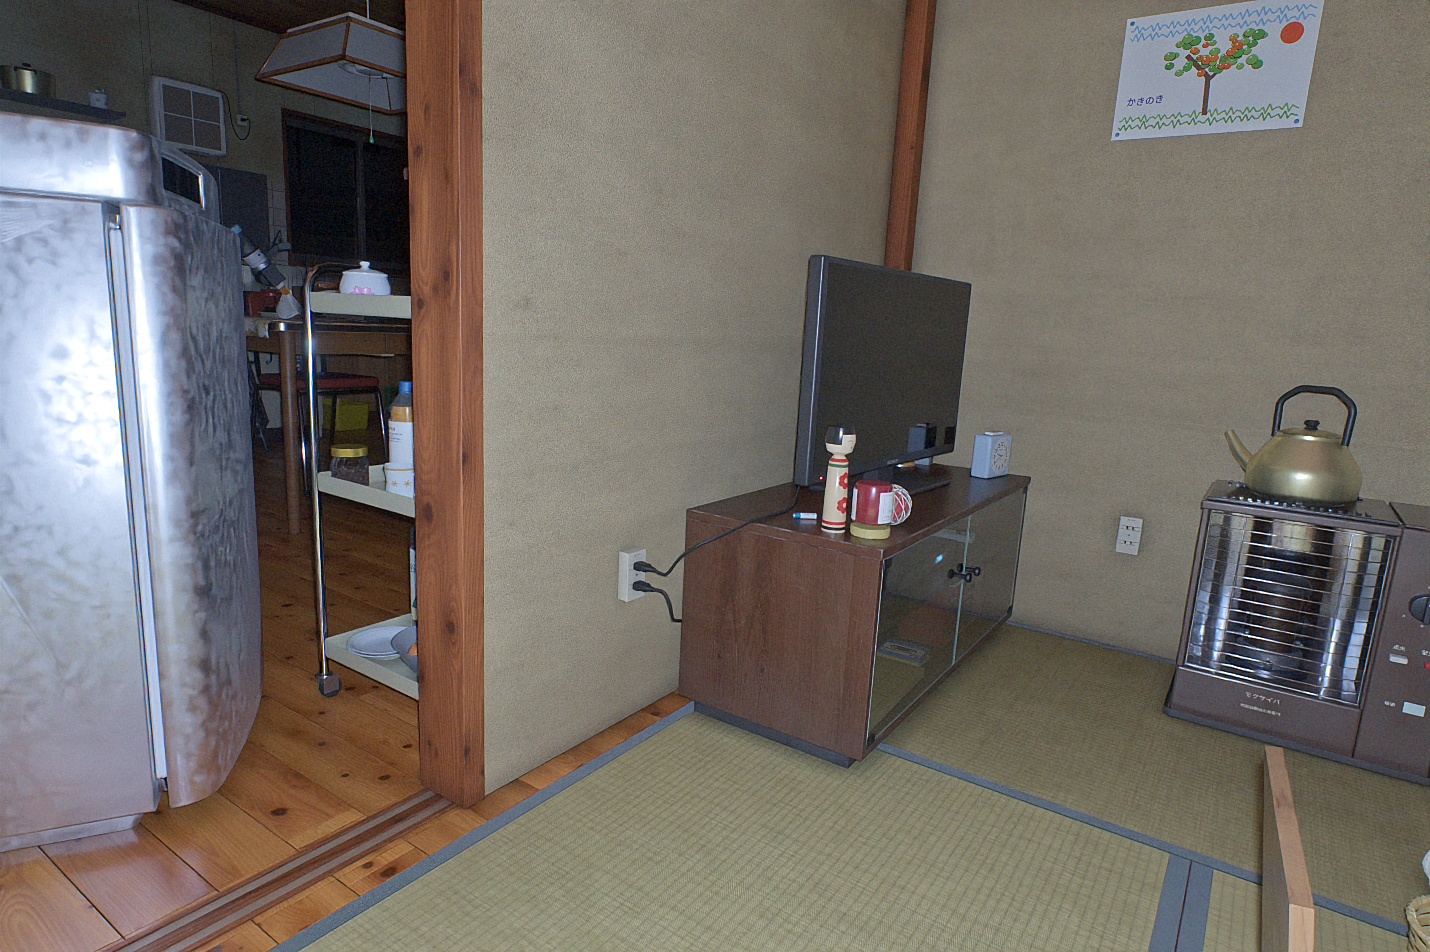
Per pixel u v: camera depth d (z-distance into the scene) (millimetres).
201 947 980
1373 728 1544
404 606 2128
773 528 1442
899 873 1181
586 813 1284
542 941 1017
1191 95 1866
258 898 1062
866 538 1393
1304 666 1719
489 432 1211
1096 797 1405
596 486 1425
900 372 1798
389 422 1507
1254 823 1353
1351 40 1700
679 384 1579
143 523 1110
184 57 4335
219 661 1225
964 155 2169
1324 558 1757
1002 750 1548
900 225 2231
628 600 1509
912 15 2140
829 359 1543
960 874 1186
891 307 1714
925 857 1220
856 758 1409
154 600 1119
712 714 1614
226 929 1005
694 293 1575
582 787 1354
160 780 1192
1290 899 531
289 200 4885
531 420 1277
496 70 1126
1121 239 1986
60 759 1107
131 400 1077
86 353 1034
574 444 1364
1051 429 2134
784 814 1309
